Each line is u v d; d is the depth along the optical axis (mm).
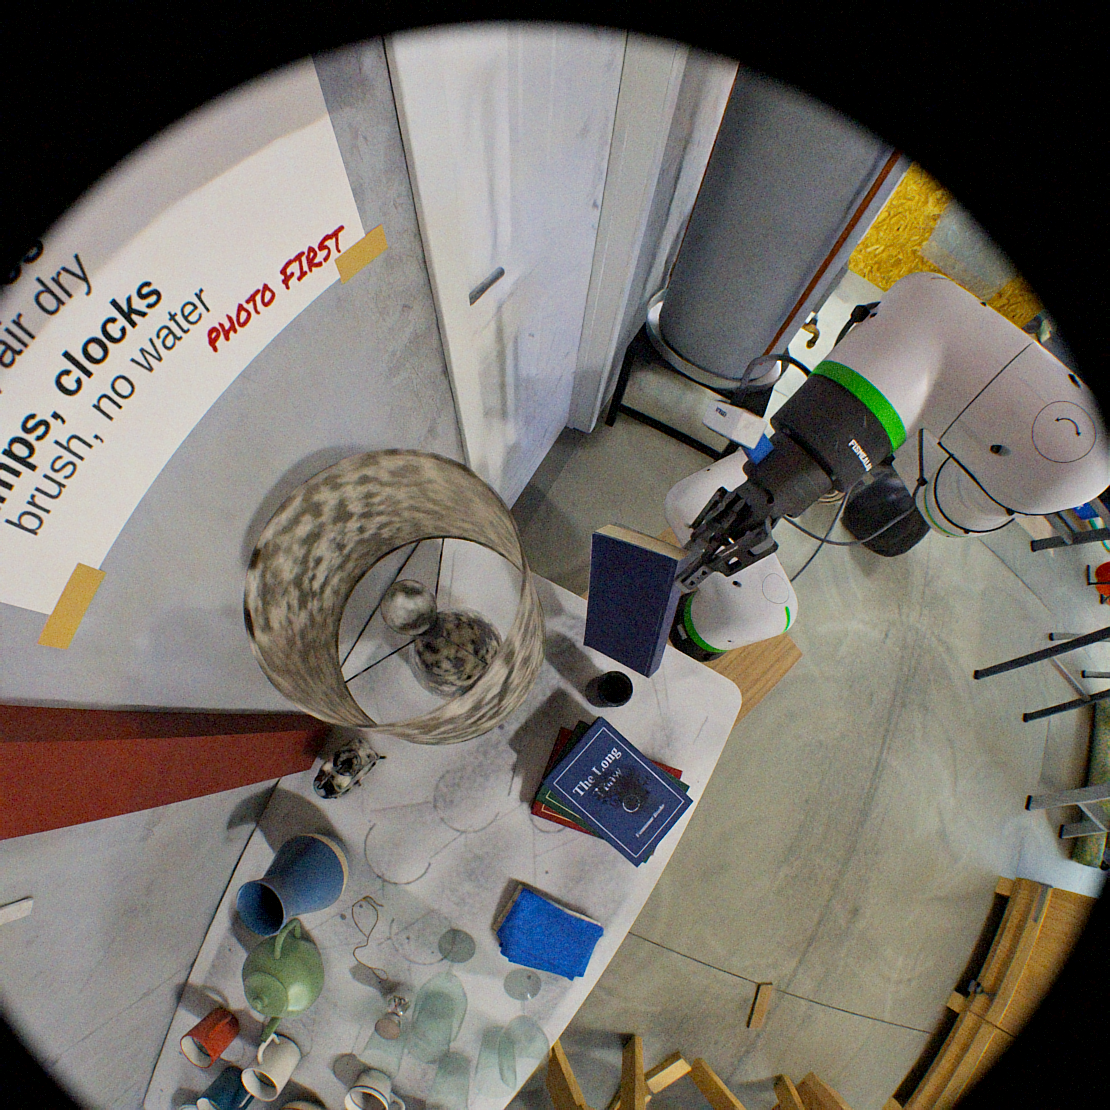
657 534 1481
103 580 214
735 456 521
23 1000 196
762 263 716
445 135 211
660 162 564
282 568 280
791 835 1267
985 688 1355
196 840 449
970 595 1442
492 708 315
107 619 229
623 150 542
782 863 1249
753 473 291
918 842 1238
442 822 600
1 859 177
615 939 562
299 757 558
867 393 204
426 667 461
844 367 212
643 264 943
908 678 1370
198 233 142
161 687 308
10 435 116
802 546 1476
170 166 101
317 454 361
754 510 303
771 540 282
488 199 419
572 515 1496
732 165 556
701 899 1233
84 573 195
